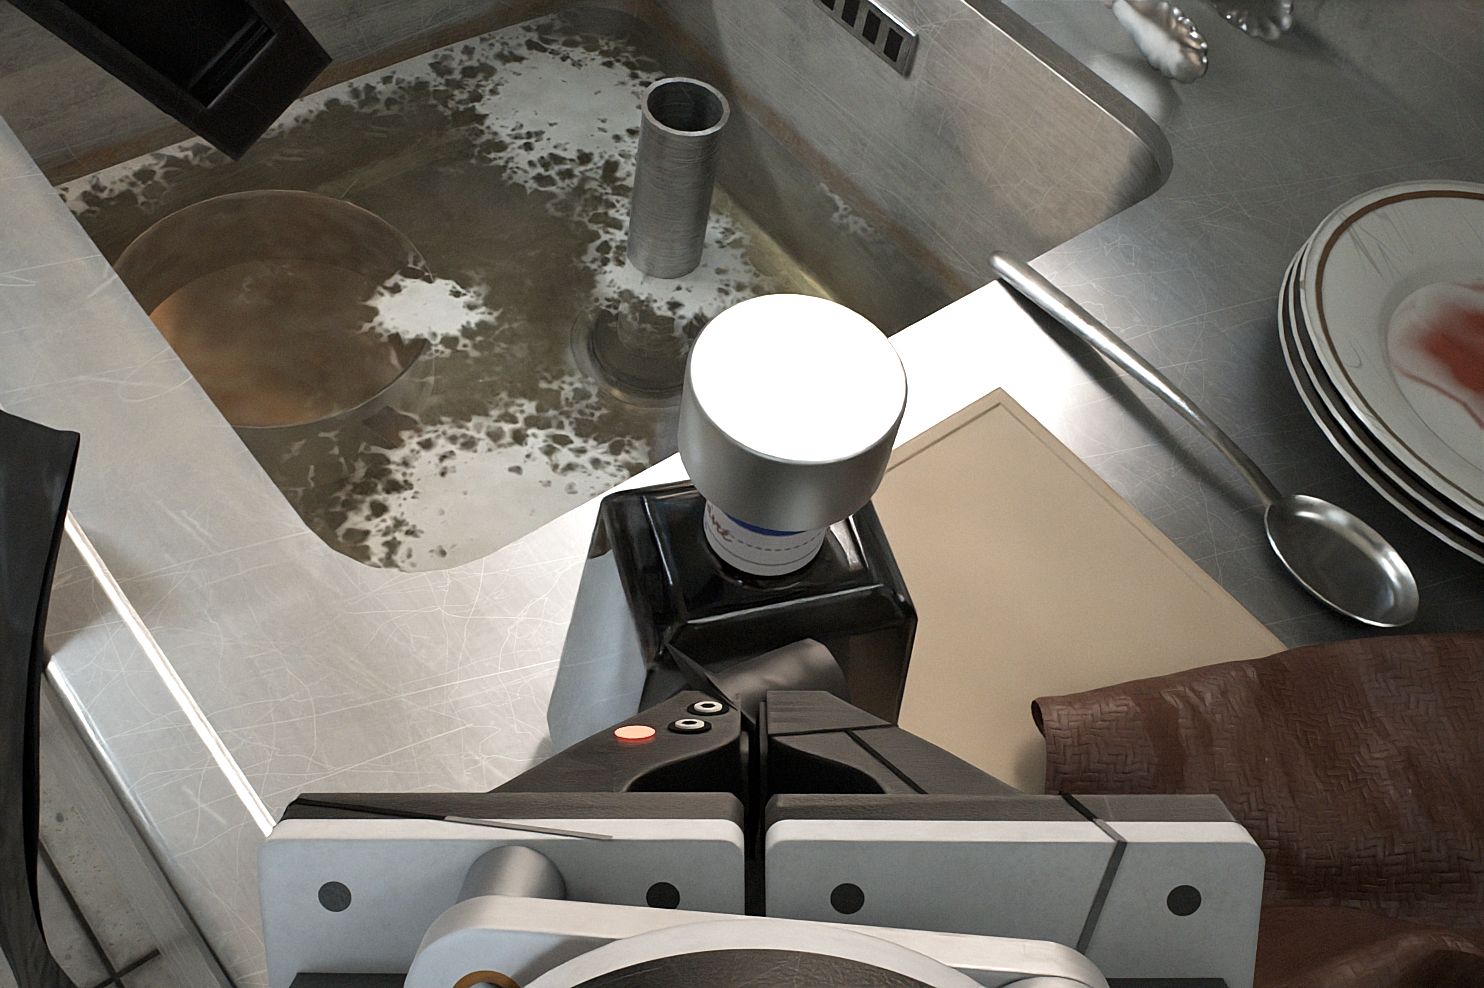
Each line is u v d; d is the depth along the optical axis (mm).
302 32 178
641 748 176
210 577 425
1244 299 555
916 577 455
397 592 430
